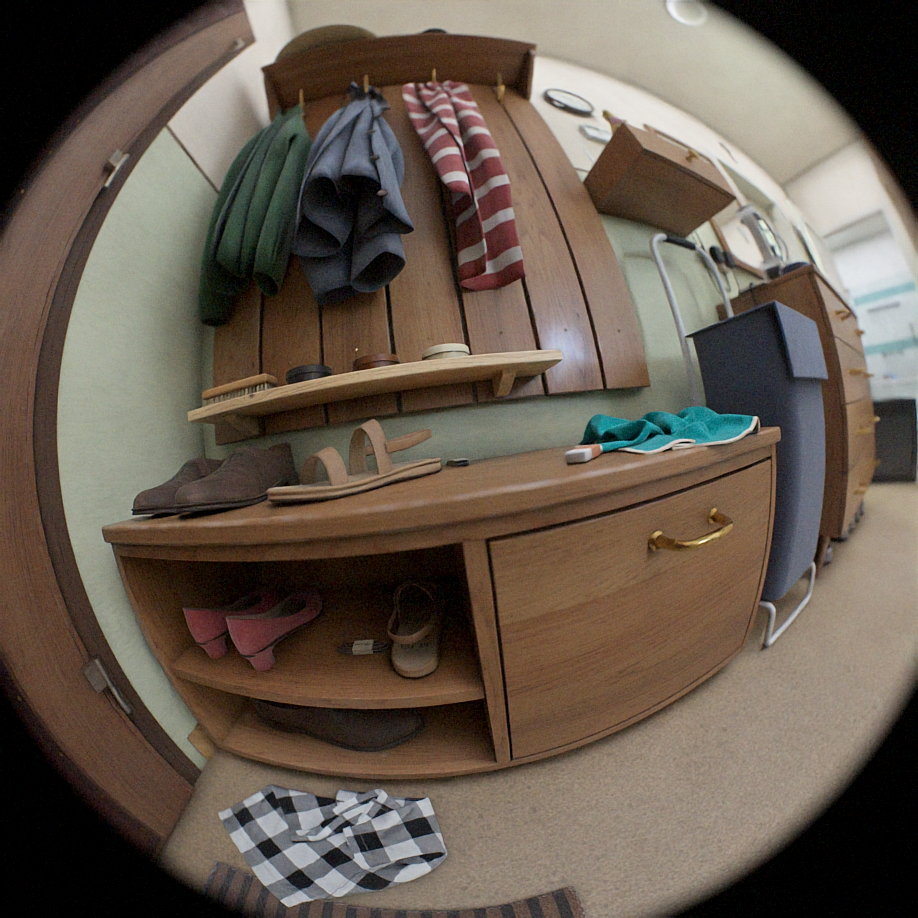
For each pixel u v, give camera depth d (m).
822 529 0.321
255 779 0.180
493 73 0.431
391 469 0.325
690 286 0.591
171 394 0.385
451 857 0.104
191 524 0.189
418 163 0.484
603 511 0.232
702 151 0.633
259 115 0.392
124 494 0.253
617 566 0.235
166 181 0.210
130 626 0.190
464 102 0.409
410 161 0.482
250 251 0.351
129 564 0.197
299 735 0.268
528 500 0.213
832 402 0.287
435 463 0.388
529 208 0.510
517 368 0.441
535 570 0.228
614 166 0.410
